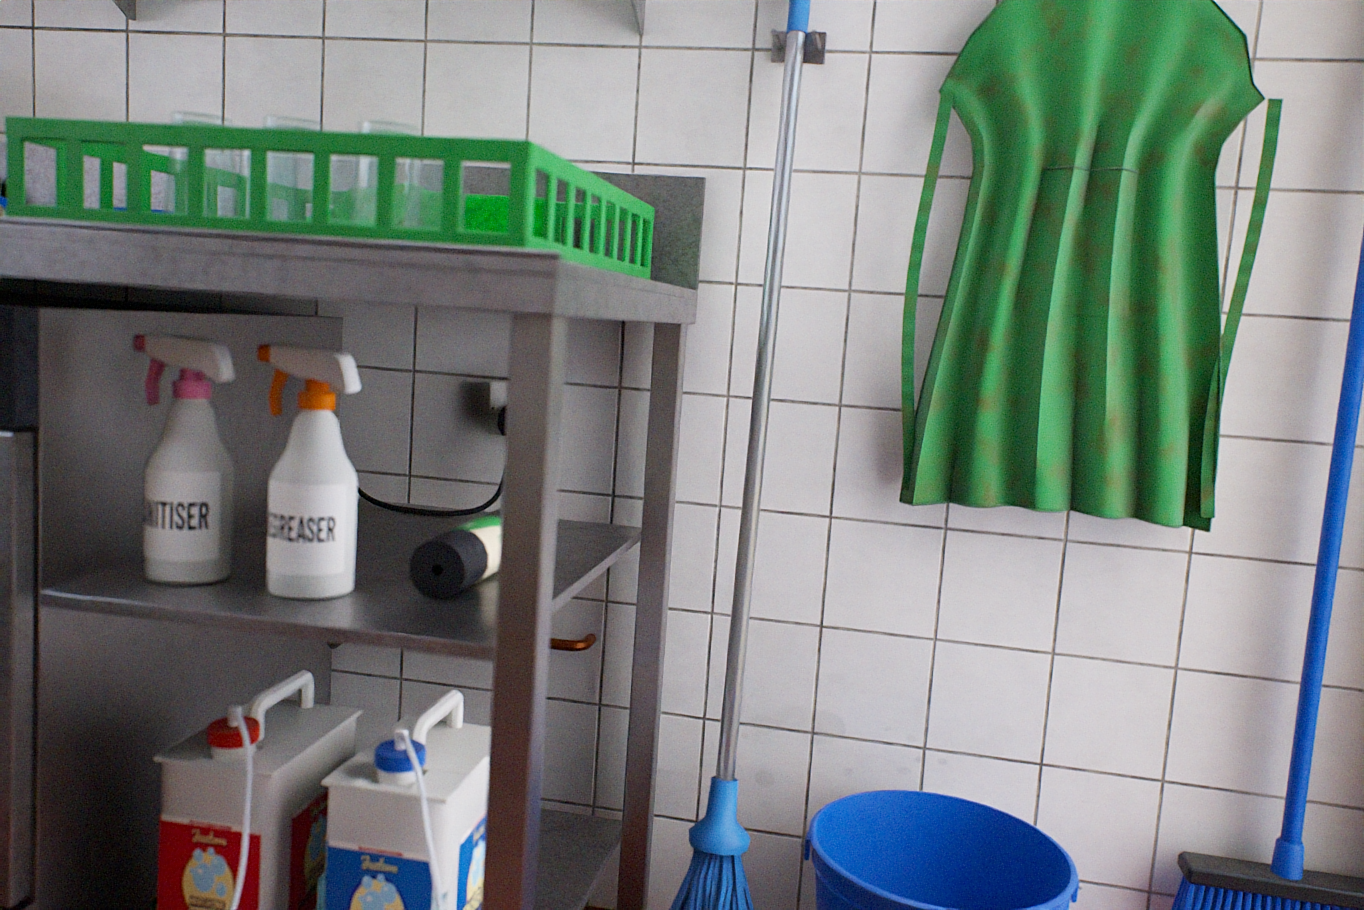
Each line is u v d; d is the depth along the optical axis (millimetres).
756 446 1361
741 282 1486
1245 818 1437
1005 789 1490
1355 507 1376
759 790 1553
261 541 1271
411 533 1370
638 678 1496
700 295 1497
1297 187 1351
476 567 1091
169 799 1109
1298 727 1365
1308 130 1343
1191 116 1308
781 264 1382
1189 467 1379
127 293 1654
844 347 1469
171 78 1606
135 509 1163
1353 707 1400
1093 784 1468
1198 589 1419
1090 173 1347
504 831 942
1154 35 1306
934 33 1409
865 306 1459
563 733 1598
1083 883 1483
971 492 1395
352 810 1072
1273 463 1387
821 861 1288
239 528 1354
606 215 1423
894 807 1465
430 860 1037
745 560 1351
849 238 1454
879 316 1457
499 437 1571
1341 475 1323
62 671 1080
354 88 1557
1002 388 1389
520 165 932
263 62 1578
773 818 1553
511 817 940
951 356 1406
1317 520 1385
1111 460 1356
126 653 1170
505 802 940
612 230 1229
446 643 945
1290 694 1412
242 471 1350
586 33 1490
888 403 1466
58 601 1010
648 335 1516
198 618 986
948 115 1371
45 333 1019
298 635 969
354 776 1090
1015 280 1369
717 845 1304
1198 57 1314
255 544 1254
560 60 1500
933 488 1420
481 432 1575
